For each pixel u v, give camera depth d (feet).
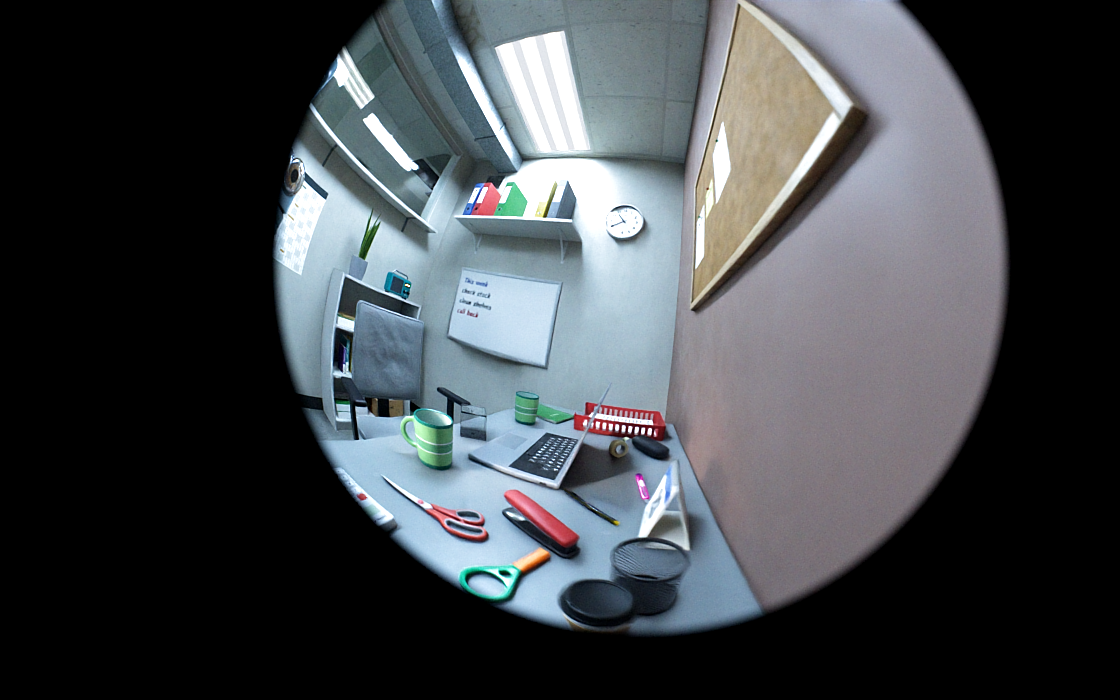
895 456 0.201
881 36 0.206
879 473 0.218
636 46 3.689
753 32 1.044
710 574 0.418
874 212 0.453
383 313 2.188
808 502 0.395
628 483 1.412
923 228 0.278
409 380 2.435
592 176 6.799
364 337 1.745
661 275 5.754
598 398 4.804
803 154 0.763
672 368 4.725
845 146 0.549
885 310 0.394
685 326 3.813
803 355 0.745
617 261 5.884
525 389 4.825
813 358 0.679
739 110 1.558
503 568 0.283
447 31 2.235
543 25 3.090
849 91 0.440
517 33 3.158
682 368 3.506
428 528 0.286
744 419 1.107
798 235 0.891
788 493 0.513
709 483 1.283
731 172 1.812
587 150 6.823
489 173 7.055
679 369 3.785
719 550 0.598
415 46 2.423
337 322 1.973
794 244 0.922
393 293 3.913
